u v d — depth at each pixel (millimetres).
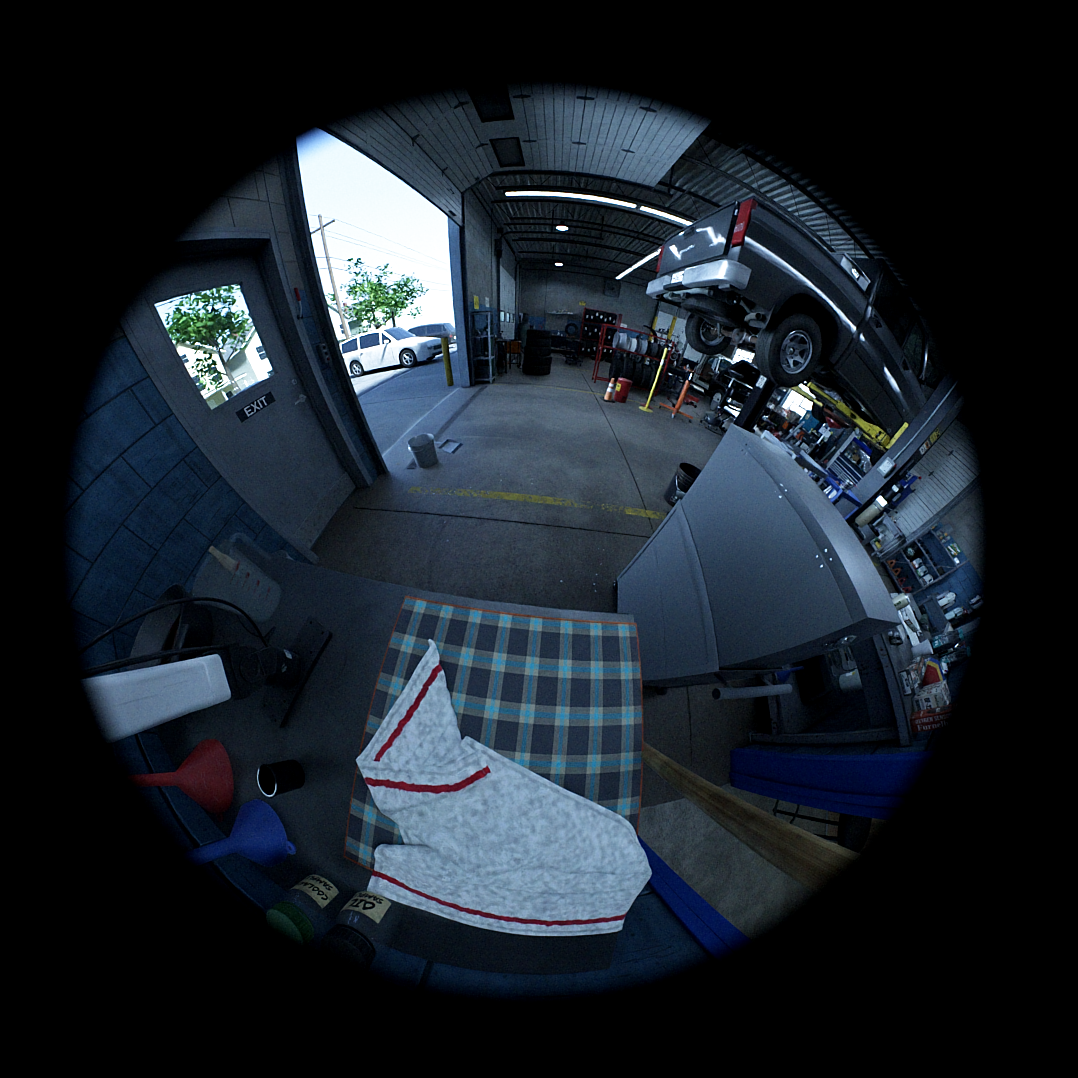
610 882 84
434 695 235
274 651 180
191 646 147
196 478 404
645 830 476
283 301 474
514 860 98
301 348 755
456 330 3009
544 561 1410
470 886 83
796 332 693
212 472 483
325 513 1482
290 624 274
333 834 95
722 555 456
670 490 1763
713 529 509
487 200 1562
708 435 3253
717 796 65
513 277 4978
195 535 431
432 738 204
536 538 1522
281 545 988
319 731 185
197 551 444
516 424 2671
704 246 657
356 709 218
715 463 519
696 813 476
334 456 1470
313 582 330
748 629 320
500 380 4267
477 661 279
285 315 548
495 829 127
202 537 470
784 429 4457
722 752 656
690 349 7187
